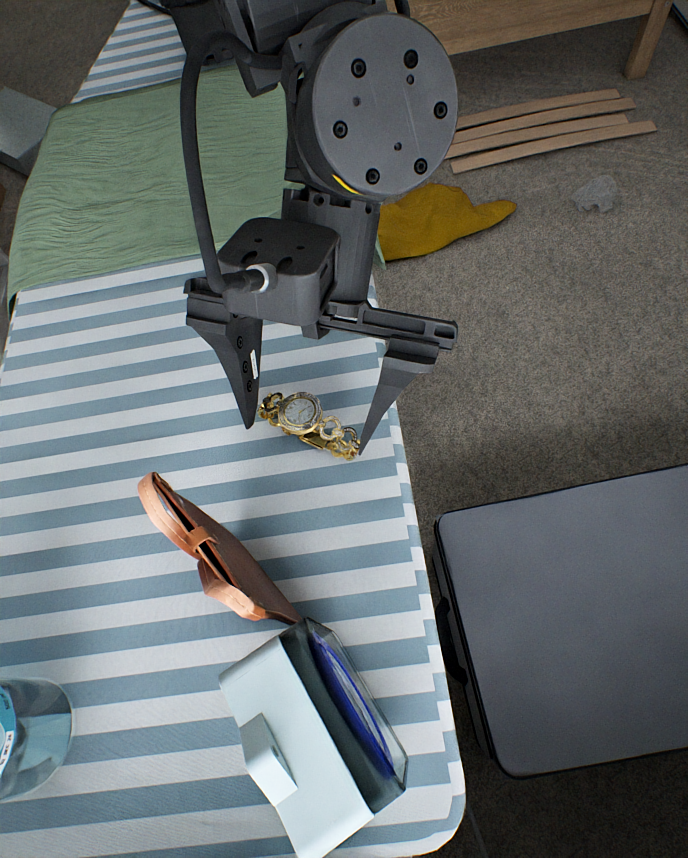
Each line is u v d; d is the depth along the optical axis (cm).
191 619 33.1
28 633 34.0
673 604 82.5
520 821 96.1
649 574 84.9
